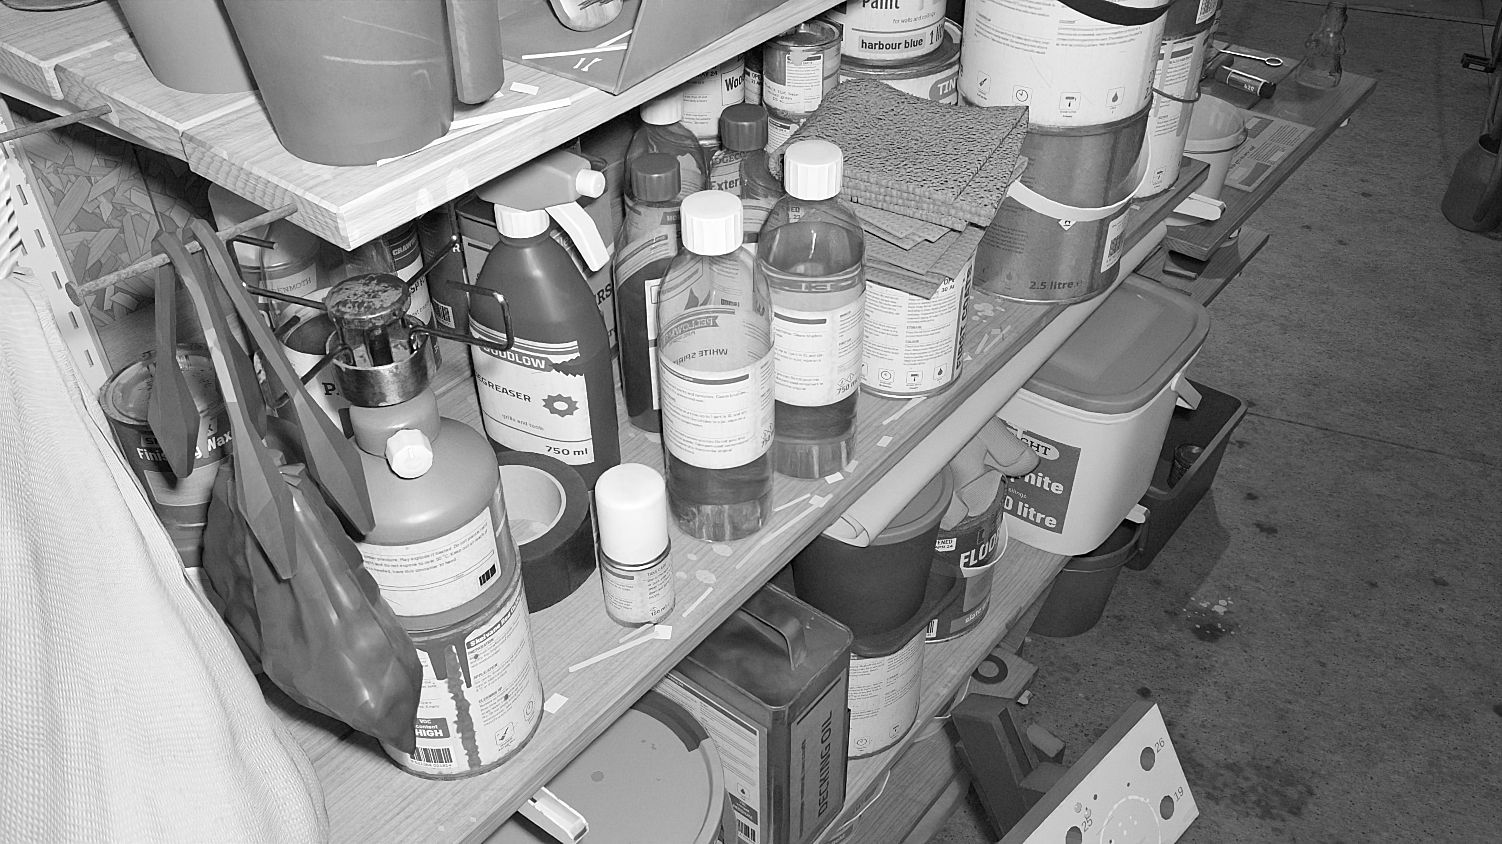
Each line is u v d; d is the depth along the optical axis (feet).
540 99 1.804
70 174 3.430
